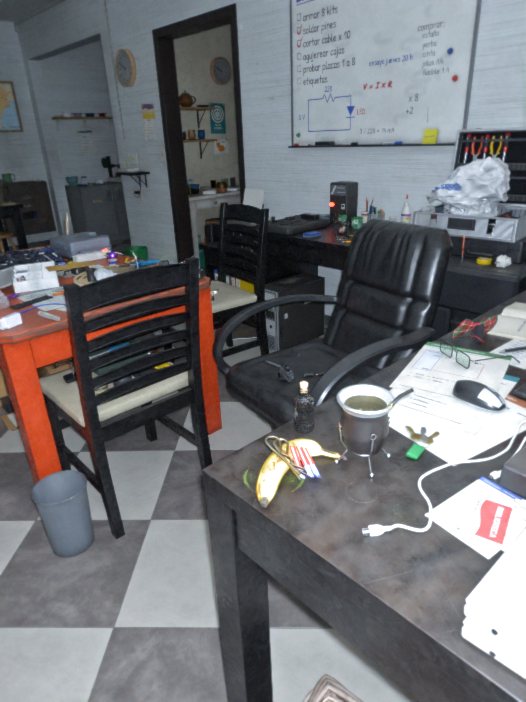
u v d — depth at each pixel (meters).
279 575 0.781
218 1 3.396
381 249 1.789
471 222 2.110
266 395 1.618
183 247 4.707
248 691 1.023
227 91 5.322
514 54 2.213
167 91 4.171
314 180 3.259
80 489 1.706
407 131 2.675
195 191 4.938
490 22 2.244
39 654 1.346
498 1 2.196
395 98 2.668
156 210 4.786
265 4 3.118
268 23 3.145
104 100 6.724
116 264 2.279
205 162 5.377
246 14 3.252
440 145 2.505
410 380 1.129
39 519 1.829
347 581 0.644
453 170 2.453
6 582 1.572
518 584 0.556
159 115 4.285
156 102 4.260
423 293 1.659
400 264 1.718
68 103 6.424
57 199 6.515
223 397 2.635
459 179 2.213
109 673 1.291
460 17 2.316
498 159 2.147
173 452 2.191
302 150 3.256
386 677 1.256
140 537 1.729
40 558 1.657
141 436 2.317
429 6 2.401
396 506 0.755
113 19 4.350
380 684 1.241
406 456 0.869
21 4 5.069
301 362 1.829
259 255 2.689
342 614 0.686
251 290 3.709
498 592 0.547
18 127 6.102
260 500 0.753
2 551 1.692
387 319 1.770
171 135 4.306
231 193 4.994
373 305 1.822
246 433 2.309
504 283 1.922
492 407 0.988
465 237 2.158
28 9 5.268
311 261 2.711
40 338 1.623
